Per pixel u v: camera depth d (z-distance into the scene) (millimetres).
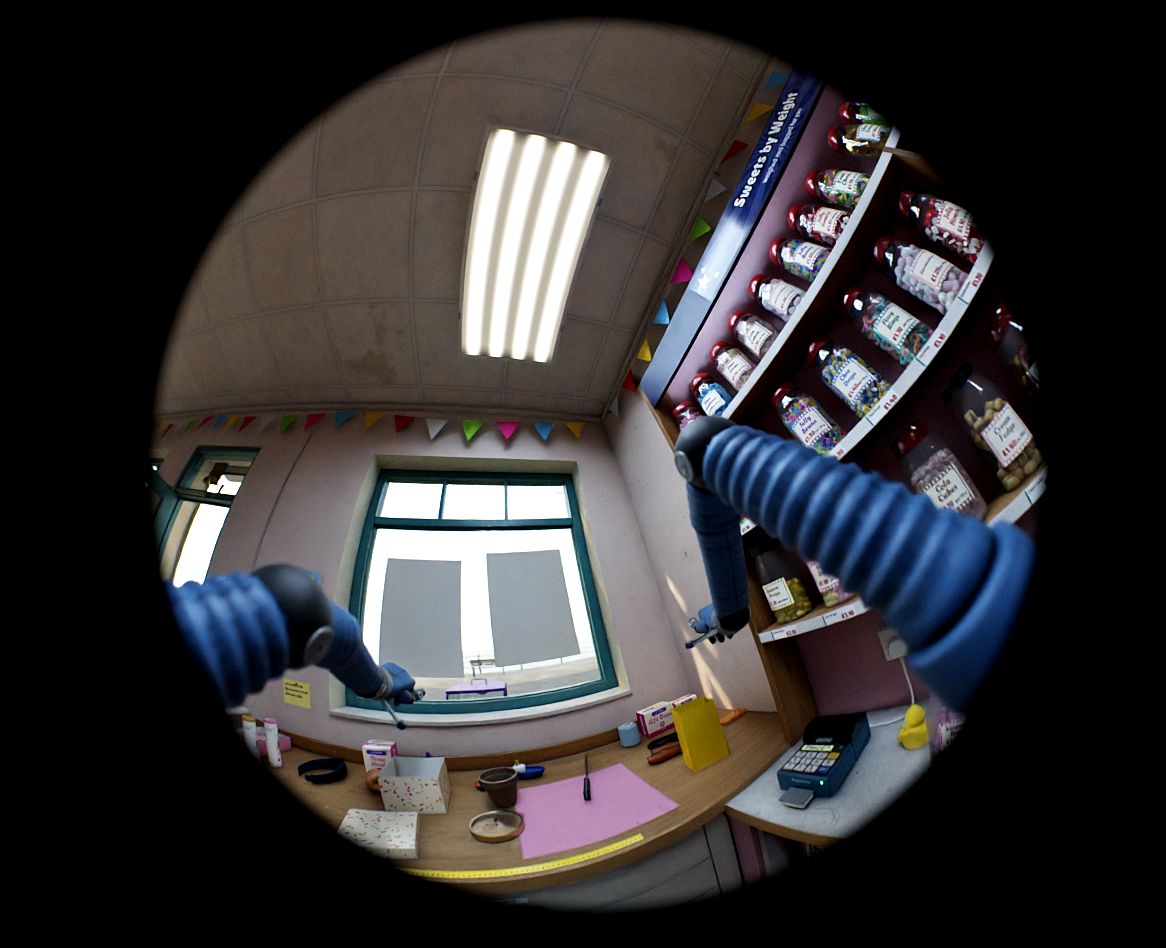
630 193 851
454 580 1094
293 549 684
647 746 577
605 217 943
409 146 413
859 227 247
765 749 342
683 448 330
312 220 440
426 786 250
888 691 230
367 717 448
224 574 375
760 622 552
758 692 595
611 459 1773
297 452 952
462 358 1395
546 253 994
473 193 674
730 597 420
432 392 1512
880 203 180
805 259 408
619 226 990
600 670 1018
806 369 571
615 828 209
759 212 466
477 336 1251
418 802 205
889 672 251
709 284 719
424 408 1497
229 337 504
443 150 494
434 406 1537
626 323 1469
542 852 139
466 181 653
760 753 335
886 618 93
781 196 479
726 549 387
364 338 1062
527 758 555
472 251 891
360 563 916
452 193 678
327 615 141
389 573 978
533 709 761
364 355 1138
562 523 1488
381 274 846
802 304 434
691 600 1007
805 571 556
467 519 1303
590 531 1384
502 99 366
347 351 1068
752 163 410
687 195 866
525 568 1266
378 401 1409
